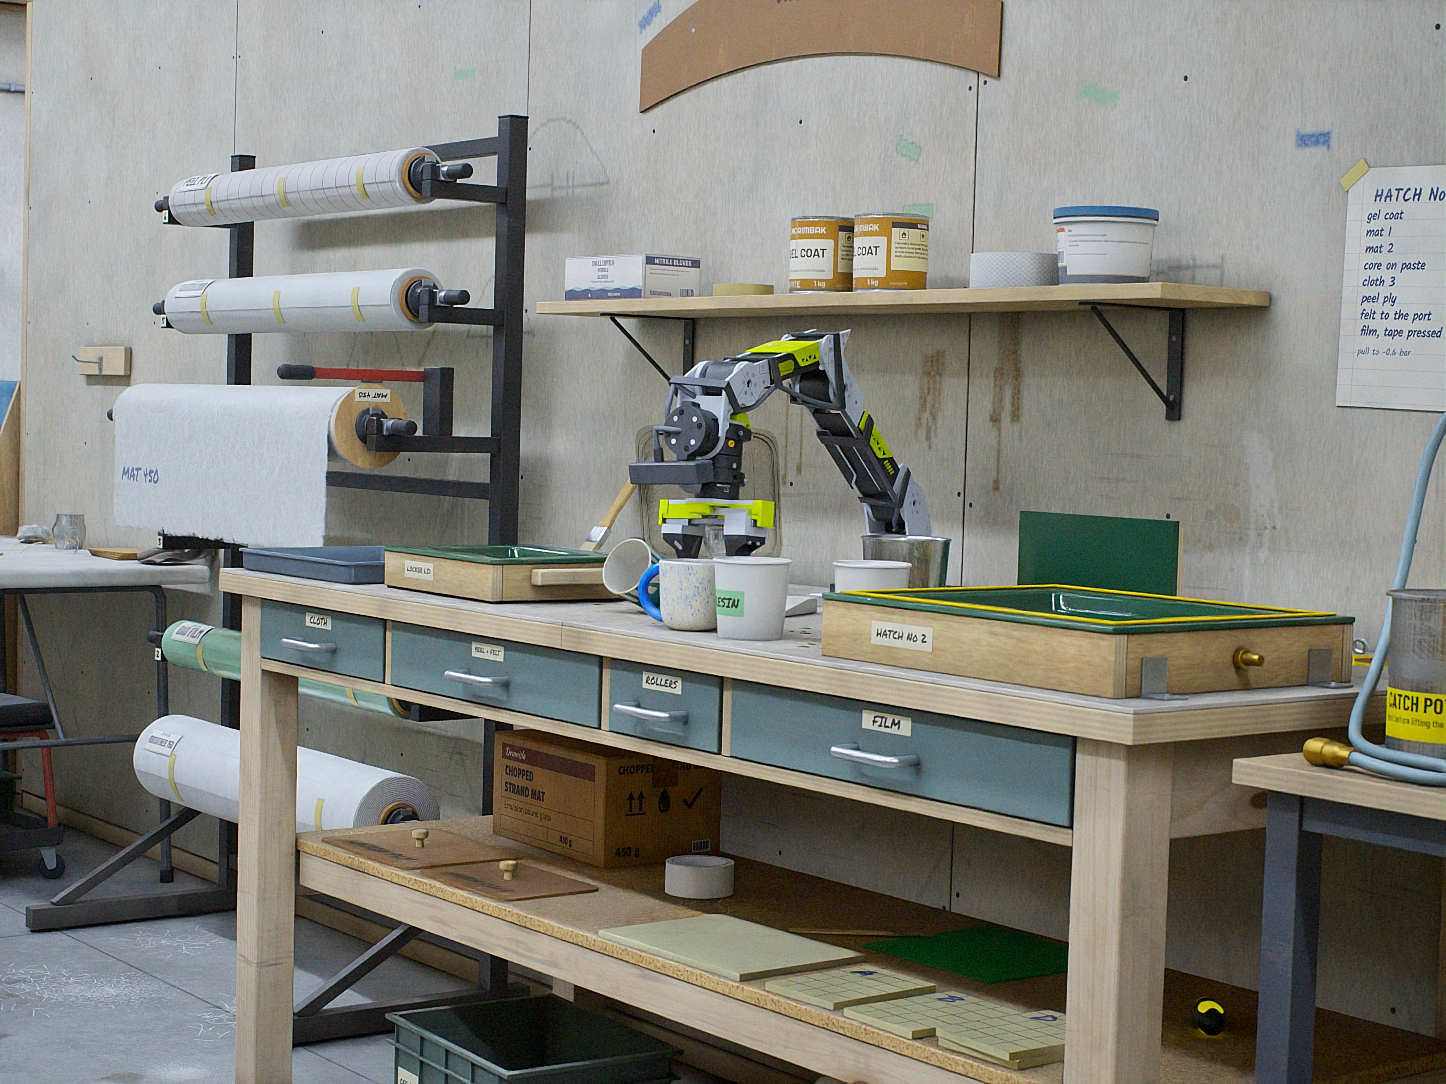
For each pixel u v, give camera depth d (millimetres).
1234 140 3216
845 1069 2858
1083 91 3432
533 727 3243
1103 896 2425
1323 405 3106
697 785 3842
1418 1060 2748
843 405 3268
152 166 5877
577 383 4442
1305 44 3121
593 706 3124
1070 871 3470
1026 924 3541
